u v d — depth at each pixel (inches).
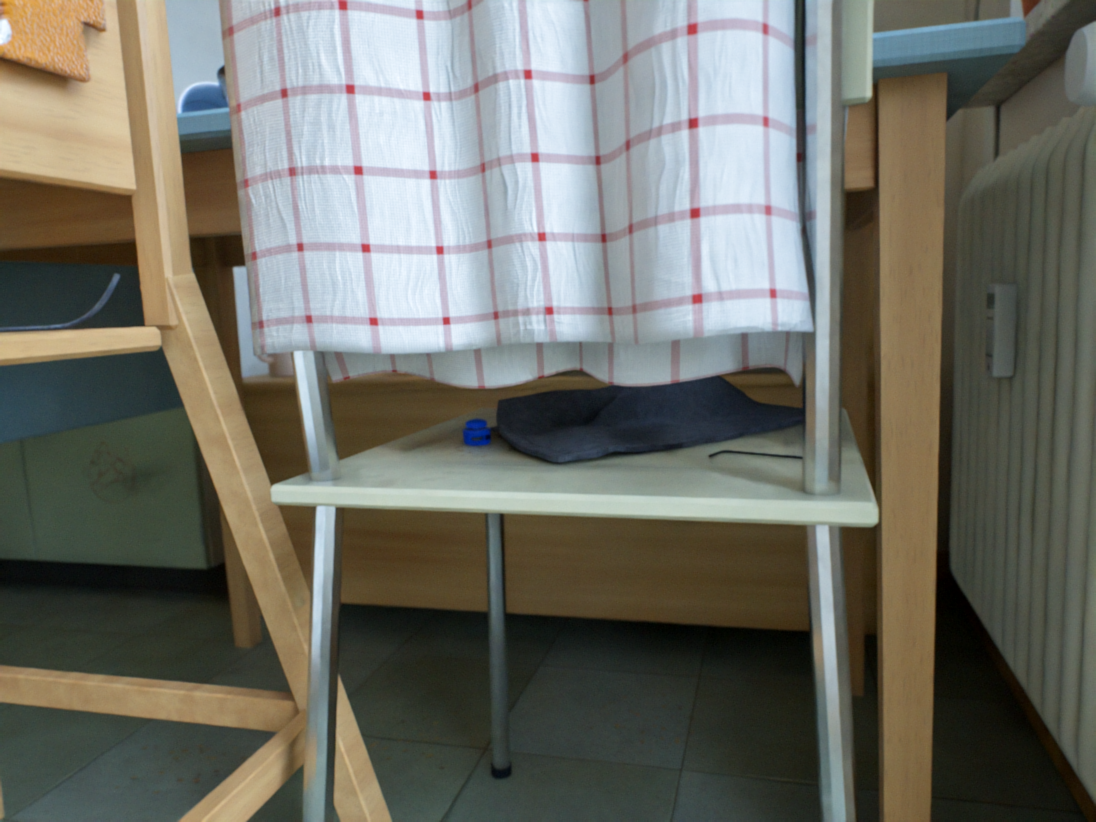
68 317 45.57
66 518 65.93
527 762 40.80
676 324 17.36
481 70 18.75
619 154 18.34
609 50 18.24
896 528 25.09
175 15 60.11
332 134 19.02
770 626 50.72
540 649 53.90
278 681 50.84
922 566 25.05
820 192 17.60
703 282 16.98
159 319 25.03
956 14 57.92
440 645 55.19
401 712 46.33
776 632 55.02
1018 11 46.84
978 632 53.10
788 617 50.36
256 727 28.84
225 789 23.30
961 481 41.54
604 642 54.57
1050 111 40.25
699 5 16.05
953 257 60.15
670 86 16.56
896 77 23.35
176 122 25.05
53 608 65.34
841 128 17.32
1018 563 31.63
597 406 30.06
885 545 25.24
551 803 37.40
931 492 24.68
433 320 20.46
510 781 39.25
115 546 65.08
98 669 53.66
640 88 17.10
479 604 55.56
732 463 23.29
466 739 43.18
